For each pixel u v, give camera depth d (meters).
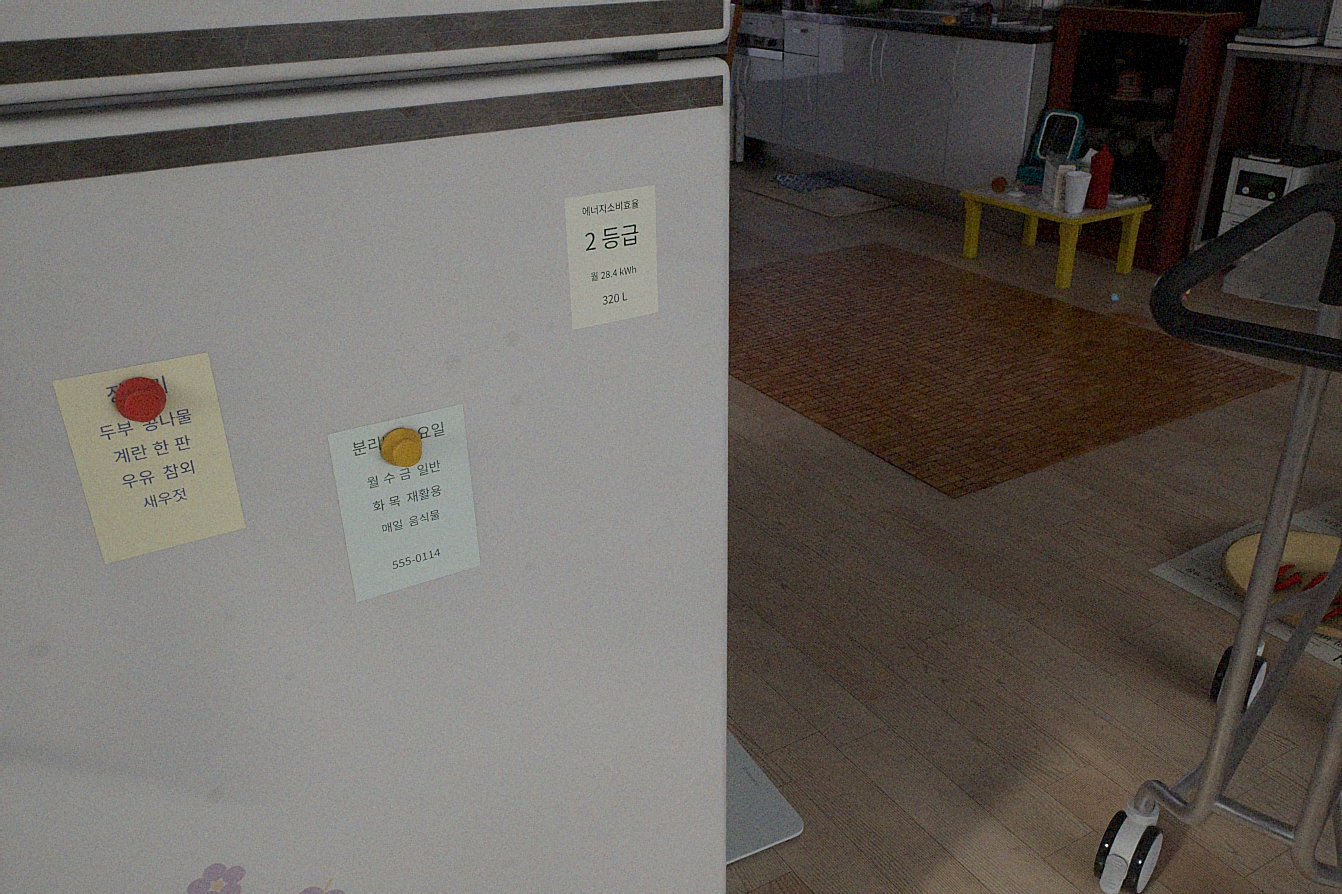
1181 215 4.165
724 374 0.923
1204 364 3.403
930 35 4.845
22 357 0.651
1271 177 3.898
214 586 0.765
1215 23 3.861
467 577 0.868
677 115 0.809
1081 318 3.812
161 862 0.825
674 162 0.823
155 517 0.725
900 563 2.411
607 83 0.773
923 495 2.690
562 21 0.738
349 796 0.890
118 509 0.711
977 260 4.490
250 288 0.702
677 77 0.798
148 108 0.645
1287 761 1.828
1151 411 3.094
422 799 0.929
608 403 0.874
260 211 0.688
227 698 0.802
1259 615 1.257
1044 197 4.270
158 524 0.728
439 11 0.697
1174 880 1.610
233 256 0.689
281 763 0.846
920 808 1.750
